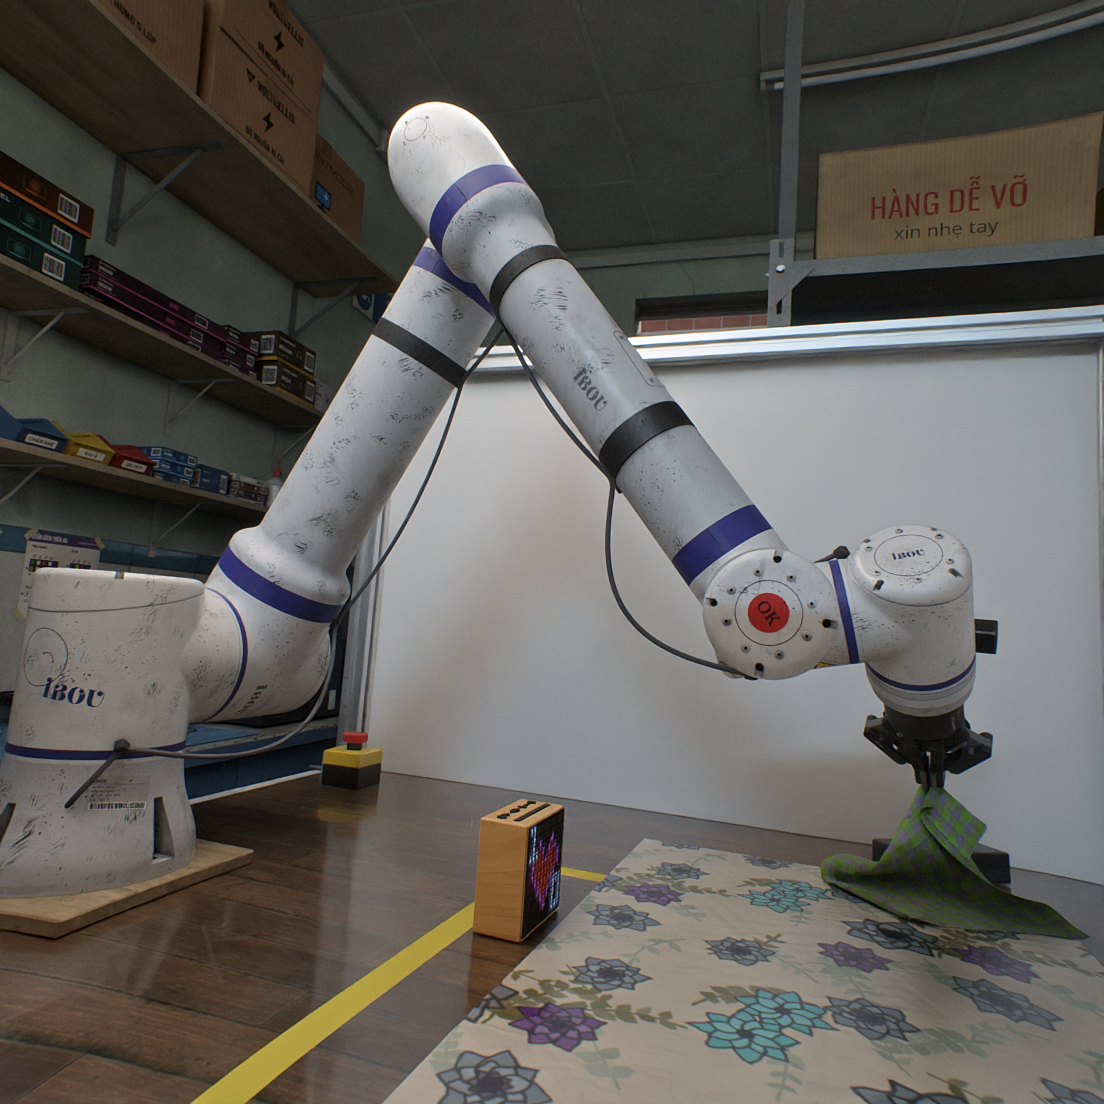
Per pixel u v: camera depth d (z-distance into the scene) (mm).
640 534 1293
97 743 729
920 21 2663
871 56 2799
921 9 2619
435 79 3076
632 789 1241
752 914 795
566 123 3290
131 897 702
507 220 742
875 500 1177
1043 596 1086
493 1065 491
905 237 1371
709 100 3089
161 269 2262
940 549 697
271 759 1633
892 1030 579
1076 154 1310
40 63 1804
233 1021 526
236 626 880
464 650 1373
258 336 2444
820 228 1418
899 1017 600
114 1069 477
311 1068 479
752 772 1184
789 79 1913
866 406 1200
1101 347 1091
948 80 2914
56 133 1950
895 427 1182
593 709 1279
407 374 908
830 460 1207
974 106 3042
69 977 581
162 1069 476
